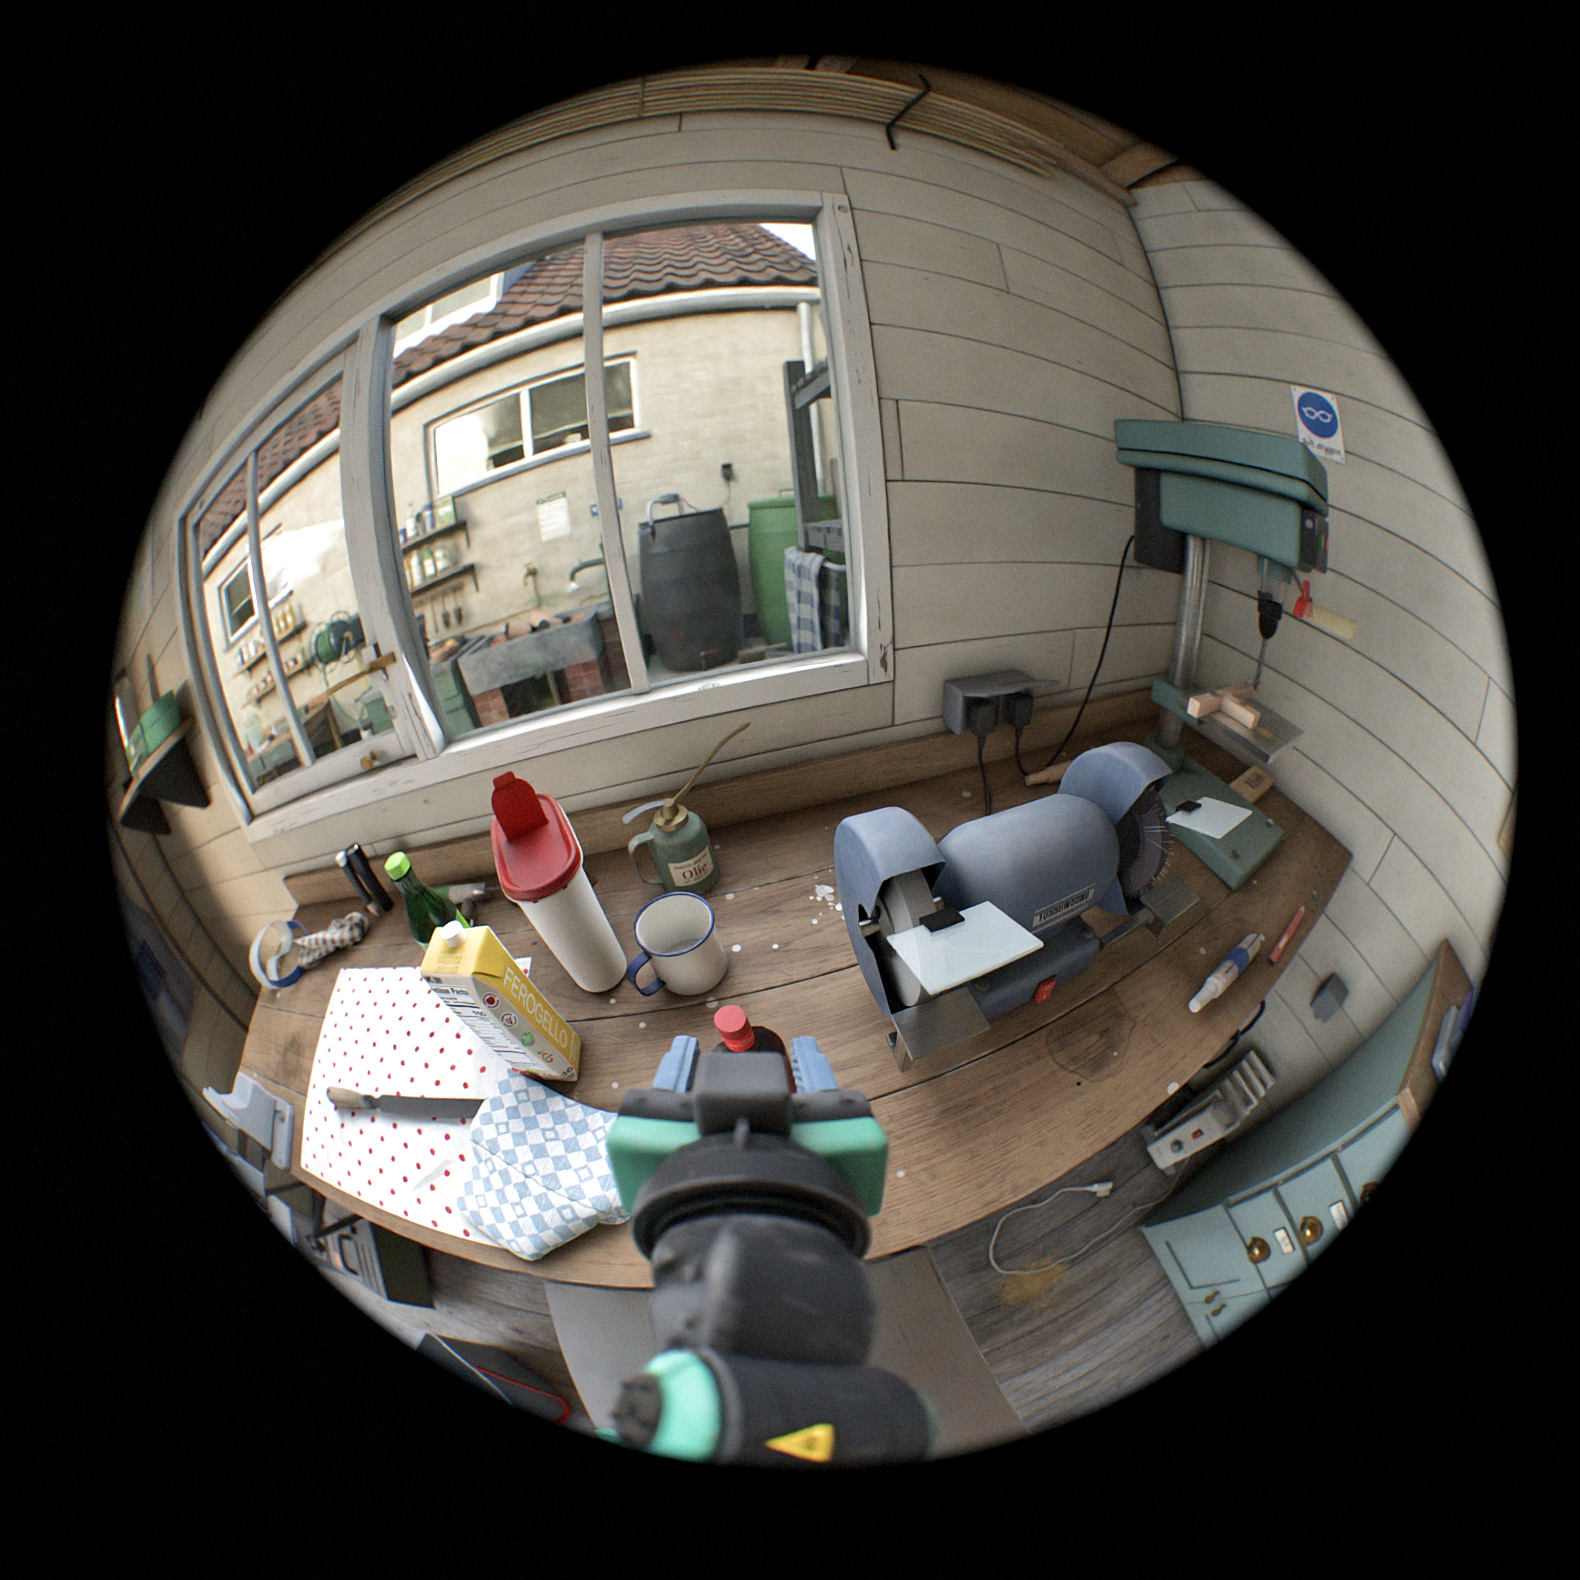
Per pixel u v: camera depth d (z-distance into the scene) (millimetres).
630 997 454
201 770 297
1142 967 404
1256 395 338
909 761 741
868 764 722
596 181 166
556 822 449
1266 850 448
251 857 435
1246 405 377
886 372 460
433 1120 269
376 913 522
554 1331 292
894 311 409
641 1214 64
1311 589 426
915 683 701
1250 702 495
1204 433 327
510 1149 246
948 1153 287
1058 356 470
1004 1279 496
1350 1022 310
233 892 424
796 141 178
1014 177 222
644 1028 421
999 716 711
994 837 363
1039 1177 245
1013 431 533
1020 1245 577
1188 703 507
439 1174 213
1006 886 338
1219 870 474
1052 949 402
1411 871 234
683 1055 164
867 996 446
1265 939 366
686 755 657
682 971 431
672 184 212
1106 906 432
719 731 654
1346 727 410
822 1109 117
